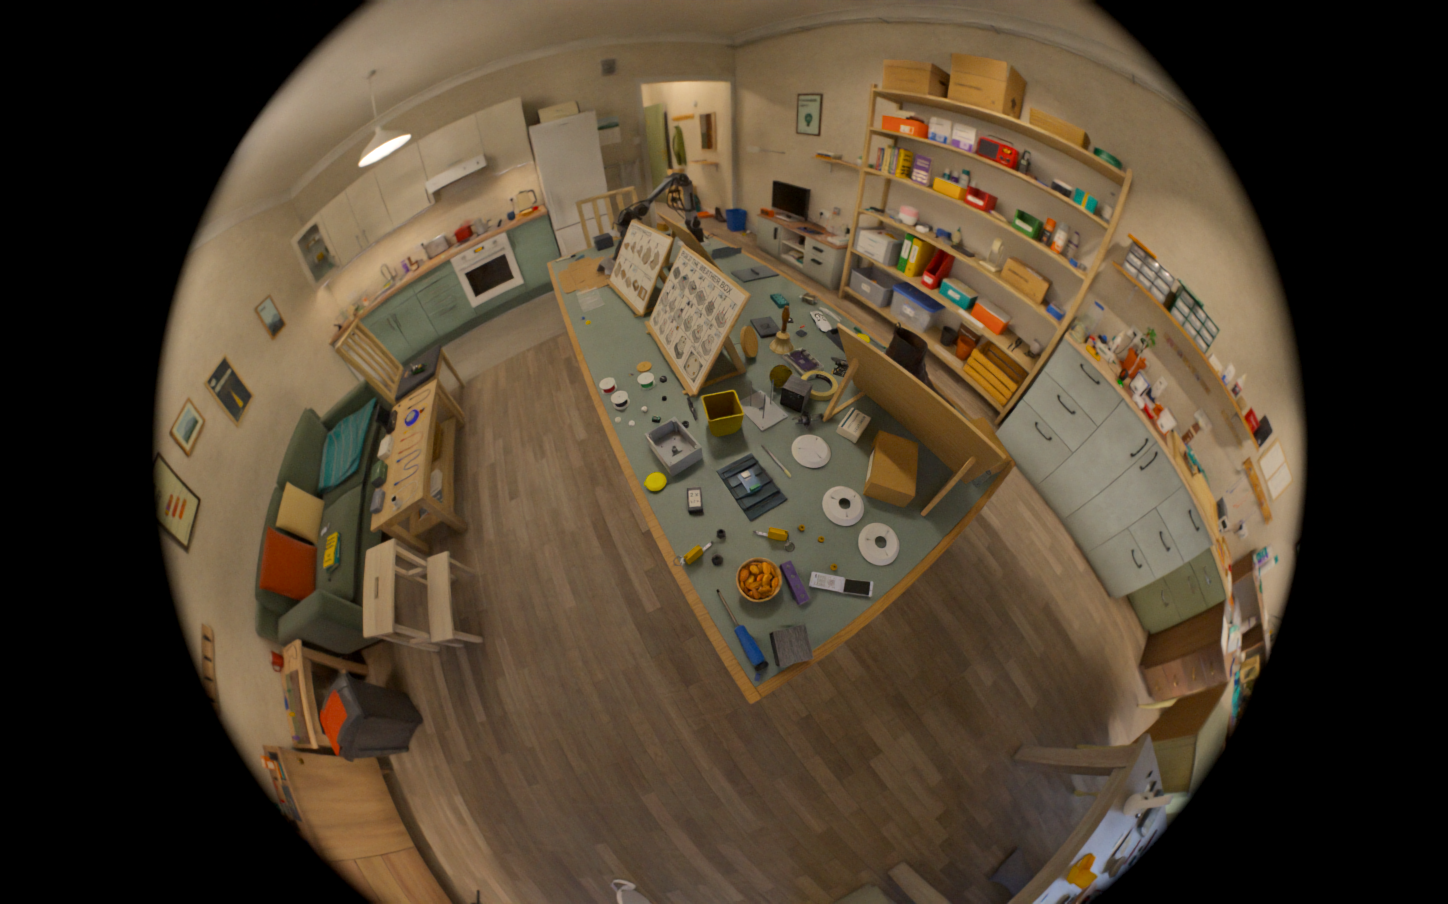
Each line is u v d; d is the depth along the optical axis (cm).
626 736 93.3
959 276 185.6
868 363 69.6
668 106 349.2
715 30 149.5
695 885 49.1
